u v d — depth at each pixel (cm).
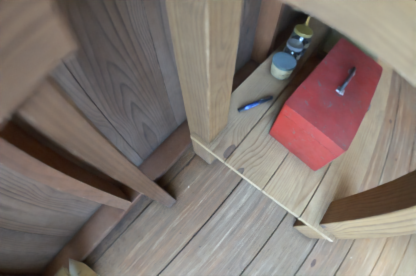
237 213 74.8
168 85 63.1
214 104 46.7
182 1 25.4
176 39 33.6
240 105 70.3
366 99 51.5
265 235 70.9
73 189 39.5
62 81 32.5
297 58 74.9
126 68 44.8
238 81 97.9
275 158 61.8
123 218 72.7
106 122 49.9
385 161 84.1
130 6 34.6
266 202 76.6
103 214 69.3
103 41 35.1
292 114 50.4
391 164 82.8
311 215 53.8
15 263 37.9
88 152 22.8
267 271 64.6
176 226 72.3
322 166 55.2
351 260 64.1
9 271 34.7
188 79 41.8
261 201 76.8
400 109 98.7
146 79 53.1
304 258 66.2
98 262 63.9
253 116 68.4
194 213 74.6
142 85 53.3
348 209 42.5
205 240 70.1
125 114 54.6
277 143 64.1
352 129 46.9
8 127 23.5
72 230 62.2
